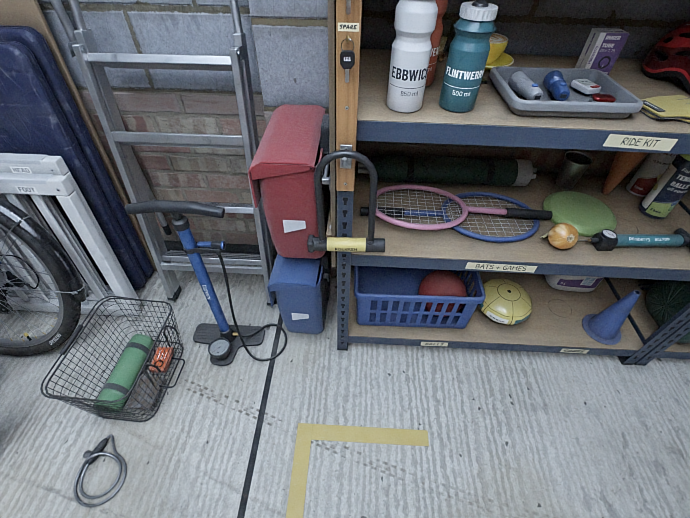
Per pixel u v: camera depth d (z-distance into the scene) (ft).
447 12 3.083
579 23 3.086
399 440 3.704
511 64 2.879
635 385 4.142
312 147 2.806
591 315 4.411
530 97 2.374
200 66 3.160
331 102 2.228
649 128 2.271
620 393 4.074
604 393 4.073
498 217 3.572
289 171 2.675
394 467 3.532
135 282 4.858
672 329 3.749
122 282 4.350
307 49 3.045
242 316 4.742
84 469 3.443
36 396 3.965
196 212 2.957
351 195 2.712
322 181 2.683
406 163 3.791
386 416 3.873
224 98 3.730
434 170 3.777
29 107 3.285
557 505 3.323
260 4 2.824
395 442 3.690
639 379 4.193
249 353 4.277
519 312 4.081
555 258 3.188
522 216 3.435
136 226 4.704
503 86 2.437
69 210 3.573
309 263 3.823
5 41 3.027
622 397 4.042
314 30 2.939
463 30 2.056
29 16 3.128
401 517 3.250
